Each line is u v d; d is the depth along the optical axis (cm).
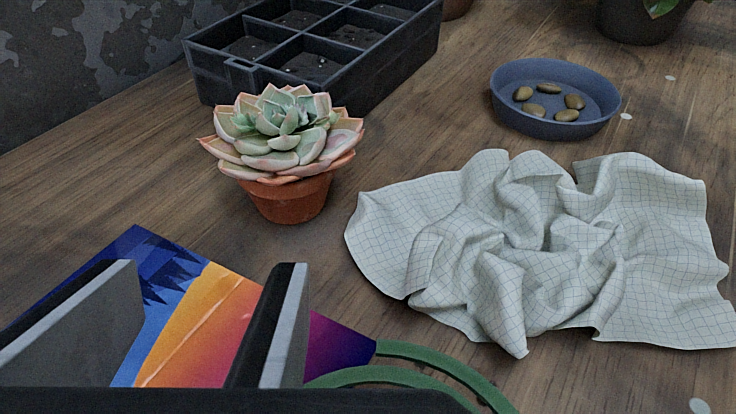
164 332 23.6
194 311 24.5
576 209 27.4
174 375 22.0
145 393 5.2
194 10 43.6
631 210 29.1
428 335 23.9
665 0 41.0
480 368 22.7
